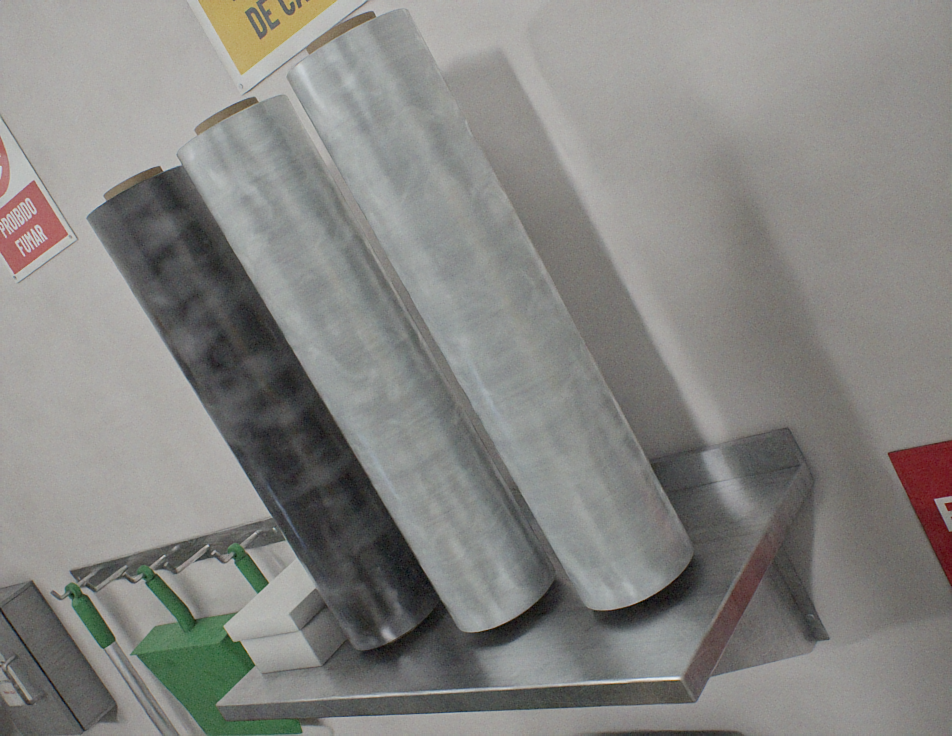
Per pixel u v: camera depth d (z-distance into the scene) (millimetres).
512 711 1363
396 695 937
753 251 884
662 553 838
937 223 793
